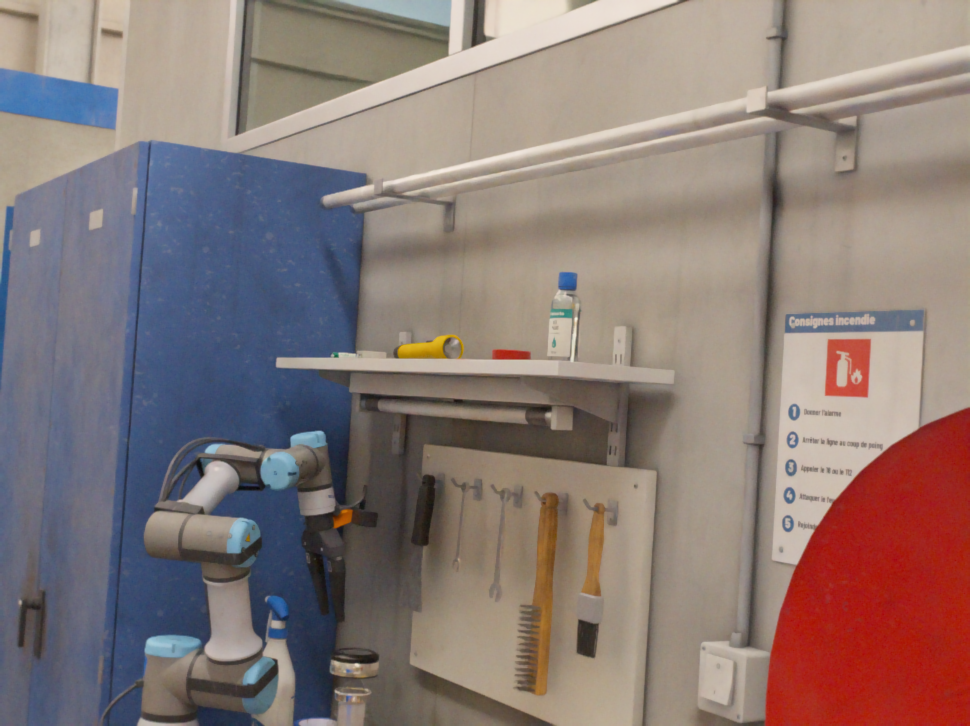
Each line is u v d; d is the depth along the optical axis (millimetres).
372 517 2337
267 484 2238
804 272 1603
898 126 1496
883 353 1488
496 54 2243
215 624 2107
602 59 1988
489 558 2118
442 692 2251
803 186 1615
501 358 1910
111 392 2440
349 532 2592
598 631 1822
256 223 2515
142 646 2406
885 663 1177
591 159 1892
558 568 1957
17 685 2882
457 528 2208
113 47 9244
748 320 1680
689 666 1728
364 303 2607
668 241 1826
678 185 1816
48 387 2837
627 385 1872
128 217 2427
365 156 2649
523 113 2164
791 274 1622
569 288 1814
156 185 2415
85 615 2481
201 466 2300
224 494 2232
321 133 2839
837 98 1419
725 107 1558
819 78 1605
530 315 2104
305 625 2571
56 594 2665
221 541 2057
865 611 1200
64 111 5412
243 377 2503
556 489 1975
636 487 1813
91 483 2509
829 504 1540
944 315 1424
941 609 1130
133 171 2421
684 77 1822
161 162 2420
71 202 2783
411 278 2449
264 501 2526
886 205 1502
